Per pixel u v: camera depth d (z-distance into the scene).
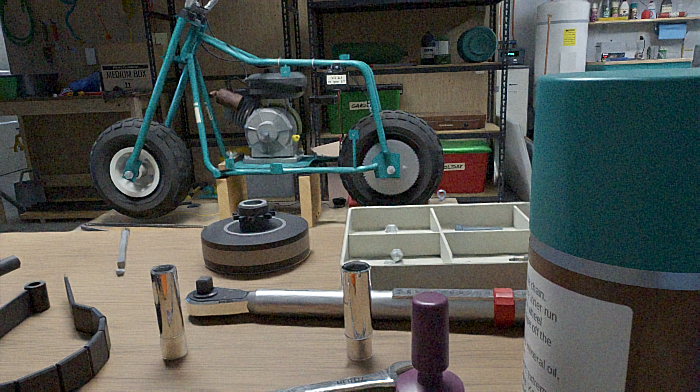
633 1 5.772
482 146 3.499
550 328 0.159
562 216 0.148
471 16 3.604
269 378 0.324
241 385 0.318
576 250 0.145
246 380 0.323
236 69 3.816
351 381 0.308
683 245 0.130
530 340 0.172
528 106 6.141
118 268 0.517
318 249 0.547
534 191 0.162
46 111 3.409
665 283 0.134
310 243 0.566
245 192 1.968
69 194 4.165
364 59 3.530
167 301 0.336
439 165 1.748
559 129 0.145
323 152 3.044
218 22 3.742
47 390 0.304
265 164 1.795
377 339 0.364
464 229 0.547
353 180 1.765
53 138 4.056
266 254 0.483
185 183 1.850
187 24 3.761
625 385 0.144
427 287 0.420
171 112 1.908
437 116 3.401
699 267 0.131
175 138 1.827
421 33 3.657
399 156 1.688
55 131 4.040
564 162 0.144
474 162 3.417
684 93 0.122
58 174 4.129
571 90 0.139
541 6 5.501
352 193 1.787
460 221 0.586
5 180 5.265
